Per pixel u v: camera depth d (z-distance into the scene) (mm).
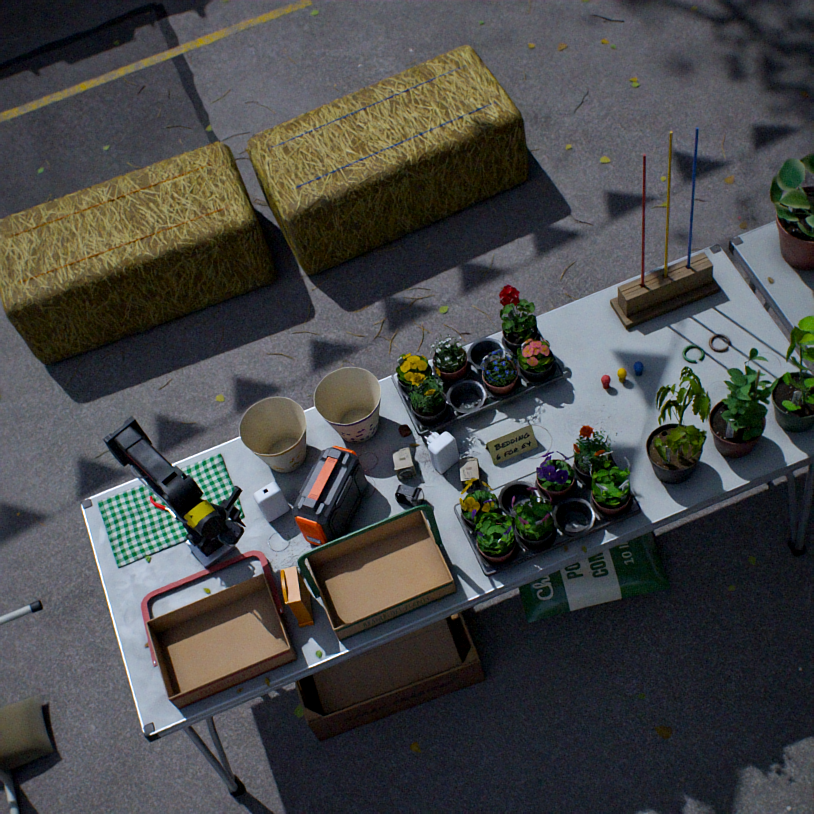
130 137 4945
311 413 3278
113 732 3635
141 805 3508
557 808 3335
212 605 2994
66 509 4066
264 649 2939
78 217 4273
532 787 3374
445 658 3525
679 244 4266
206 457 3254
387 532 3026
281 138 4332
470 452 3144
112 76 5151
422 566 2992
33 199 4842
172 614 2957
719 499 2999
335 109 4365
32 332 4204
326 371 4204
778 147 4428
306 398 4158
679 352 3209
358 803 3421
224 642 2963
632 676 3495
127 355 4367
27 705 3632
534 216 4426
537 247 4350
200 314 4415
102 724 3653
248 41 5143
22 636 3845
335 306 4345
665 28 4825
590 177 4483
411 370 3187
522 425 3163
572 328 3298
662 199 4381
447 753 3457
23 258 4213
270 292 4421
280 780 3487
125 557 3126
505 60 4862
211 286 4318
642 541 3612
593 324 3295
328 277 4418
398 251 4434
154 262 4143
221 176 4277
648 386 3169
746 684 3436
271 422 3196
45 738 3607
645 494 3010
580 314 3318
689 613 3567
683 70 4694
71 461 4164
